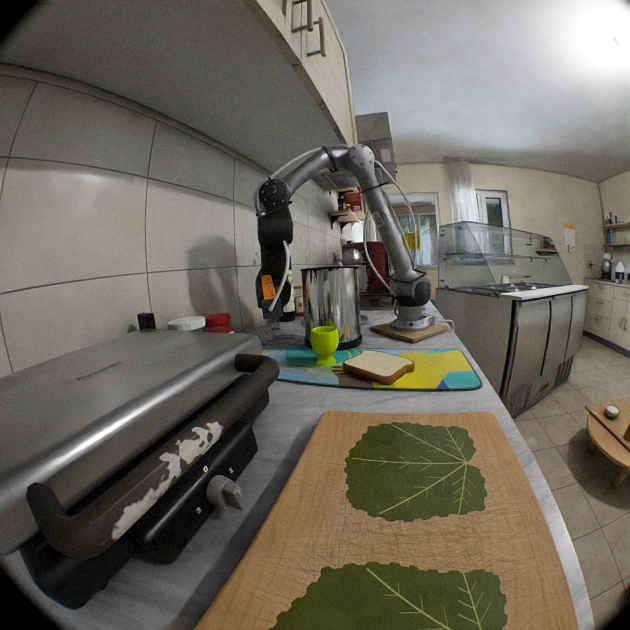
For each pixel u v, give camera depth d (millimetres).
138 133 291
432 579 58
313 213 1269
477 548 69
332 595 57
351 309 495
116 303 310
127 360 168
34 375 98
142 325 326
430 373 350
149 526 65
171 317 437
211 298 561
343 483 144
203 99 330
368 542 92
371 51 943
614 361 1377
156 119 320
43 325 171
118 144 257
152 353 191
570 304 1180
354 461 166
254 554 81
